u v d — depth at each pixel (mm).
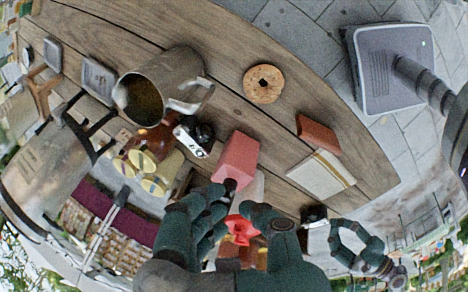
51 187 278
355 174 465
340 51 881
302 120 358
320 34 852
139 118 292
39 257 1265
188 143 430
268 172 538
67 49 366
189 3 271
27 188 203
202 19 293
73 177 365
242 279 74
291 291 78
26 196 195
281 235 169
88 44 353
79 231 2545
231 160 379
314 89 342
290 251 141
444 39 393
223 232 261
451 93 255
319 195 549
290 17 834
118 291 2982
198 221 219
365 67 675
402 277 248
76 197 2474
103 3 266
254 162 408
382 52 585
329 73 1000
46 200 256
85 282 1393
